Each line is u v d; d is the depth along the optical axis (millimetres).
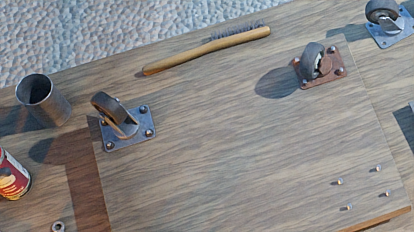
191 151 1658
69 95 1800
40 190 1700
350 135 1674
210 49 1833
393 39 1859
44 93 1767
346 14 1894
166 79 1818
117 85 1811
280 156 1653
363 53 1847
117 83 1813
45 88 1752
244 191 1619
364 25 1881
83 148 1742
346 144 1665
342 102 1708
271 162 1647
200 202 1609
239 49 1852
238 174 1635
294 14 1895
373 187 1622
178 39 1865
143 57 1843
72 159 1731
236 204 1607
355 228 1606
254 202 1609
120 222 1591
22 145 1746
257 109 1701
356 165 1644
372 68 1829
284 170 1639
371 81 1815
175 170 1640
